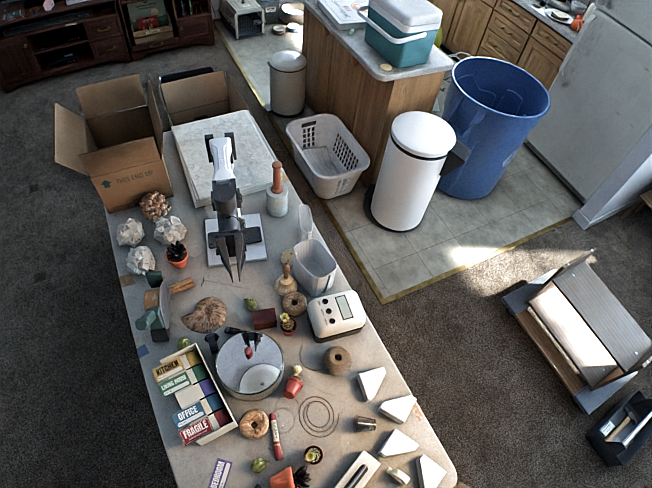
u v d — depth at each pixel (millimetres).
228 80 2405
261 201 1664
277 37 3802
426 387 2028
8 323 1971
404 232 2575
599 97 2436
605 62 2309
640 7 1981
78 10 2912
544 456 1863
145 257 1378
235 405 1203
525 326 2151
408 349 2139
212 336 1256
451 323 2250
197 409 1125
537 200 2873
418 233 2586
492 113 2145
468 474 1798
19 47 2810
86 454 1674
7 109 2926
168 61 3432
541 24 2790
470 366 2113
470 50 3544
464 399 2007
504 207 2796
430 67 2079
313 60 2867
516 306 2186
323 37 2604
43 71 3096
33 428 1700
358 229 2558
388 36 1880
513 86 2545
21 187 2496
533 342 2224
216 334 1280
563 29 2628
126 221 1463
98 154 1295
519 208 2807
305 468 1073
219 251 1034
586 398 1910
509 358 2158
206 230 1539
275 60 2780
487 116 2187
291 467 1088
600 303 1910
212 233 1522
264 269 1485
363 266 2404
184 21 3318
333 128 2799
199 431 1091
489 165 2493
